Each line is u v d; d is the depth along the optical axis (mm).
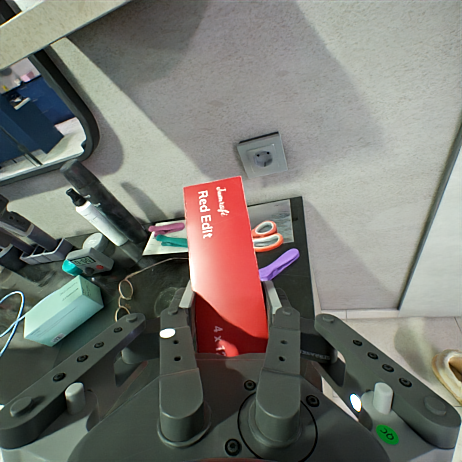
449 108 412
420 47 354
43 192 684
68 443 70
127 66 415
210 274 151
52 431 74
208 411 72
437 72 375
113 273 631
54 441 71
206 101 446
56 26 254
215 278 149
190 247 158
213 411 73
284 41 366
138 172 592
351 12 333
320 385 341
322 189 574
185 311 131
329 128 460
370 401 84
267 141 469
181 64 404
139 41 385
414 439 72
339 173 535
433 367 855
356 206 603
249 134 487
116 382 106
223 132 489
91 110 482
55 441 71
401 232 657
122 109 474
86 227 793
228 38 370
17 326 631
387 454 64
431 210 585
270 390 70
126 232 633
